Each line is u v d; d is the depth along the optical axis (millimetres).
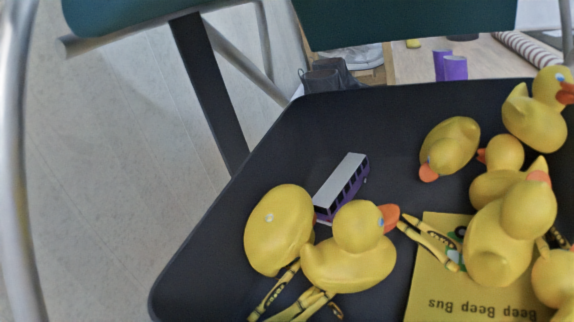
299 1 380
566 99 185
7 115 115
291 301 255
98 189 285
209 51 242
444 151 279
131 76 339
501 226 178
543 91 206
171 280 186
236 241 262
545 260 148
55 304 212
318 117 415
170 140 402
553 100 199
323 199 320
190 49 220
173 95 413
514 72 876
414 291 210
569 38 235
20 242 116
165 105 396
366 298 235
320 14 388
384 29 376
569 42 237
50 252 220
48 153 232
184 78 438
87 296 248
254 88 663
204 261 219
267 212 256
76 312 231
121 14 121
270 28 779
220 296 233
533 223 146
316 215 314
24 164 127
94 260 266
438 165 283
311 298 223
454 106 326
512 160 234
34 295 118
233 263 255
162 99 391
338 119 404
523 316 151
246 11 650
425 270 223
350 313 227
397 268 251
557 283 130
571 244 186
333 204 317
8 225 112
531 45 888
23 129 126
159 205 370
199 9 259
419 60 1240
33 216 210
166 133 395
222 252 241
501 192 220
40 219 217
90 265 260
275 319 224
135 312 303
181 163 420
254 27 685
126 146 328
